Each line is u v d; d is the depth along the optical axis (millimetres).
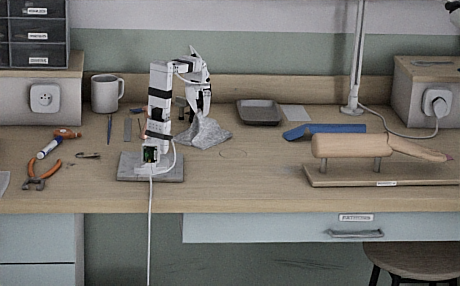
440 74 2782
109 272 3138
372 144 2408
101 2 2805
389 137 2417
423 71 2802
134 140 2626
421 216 2410
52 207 2267
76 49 2848
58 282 2366
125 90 2891
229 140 2661
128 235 3096
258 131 2735
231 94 2933
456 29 2957
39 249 2327
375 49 2952
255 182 2407
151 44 2868
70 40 2836
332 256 3209
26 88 2648
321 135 2399
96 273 3134
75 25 2821
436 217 2416
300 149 2625
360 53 2862
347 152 2403
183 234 2355
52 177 2374
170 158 2489
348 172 2453
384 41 2946
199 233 2359
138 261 3135
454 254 2664
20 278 2350
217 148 2602
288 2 2867
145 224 3088
